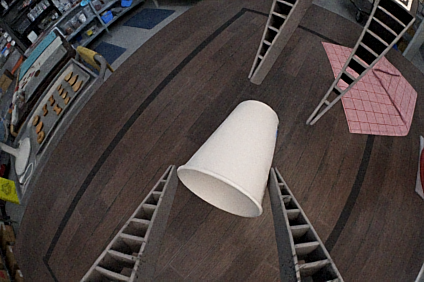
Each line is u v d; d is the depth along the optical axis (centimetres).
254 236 31.5
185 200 36.6
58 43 100.8
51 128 56.6
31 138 59.6
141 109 48.0
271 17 9.8
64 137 50.7
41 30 156.6
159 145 42.6
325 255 6.0
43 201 42.4
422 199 22.3
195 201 36.2
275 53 11.2
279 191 10.2
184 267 30.9
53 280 30.5
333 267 5.3
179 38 58.5
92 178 42.3
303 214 8.4
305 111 39.8
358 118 36.2
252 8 61.2
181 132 43.0
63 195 41.9
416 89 34.5
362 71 7.6
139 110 48.0
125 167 41.9
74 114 59.4
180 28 61.4
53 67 78.1
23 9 97.2
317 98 40.5
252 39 52.4
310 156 35.6
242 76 46.6
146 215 10.0
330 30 50.7
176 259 31.8
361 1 160.2
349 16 183.0
